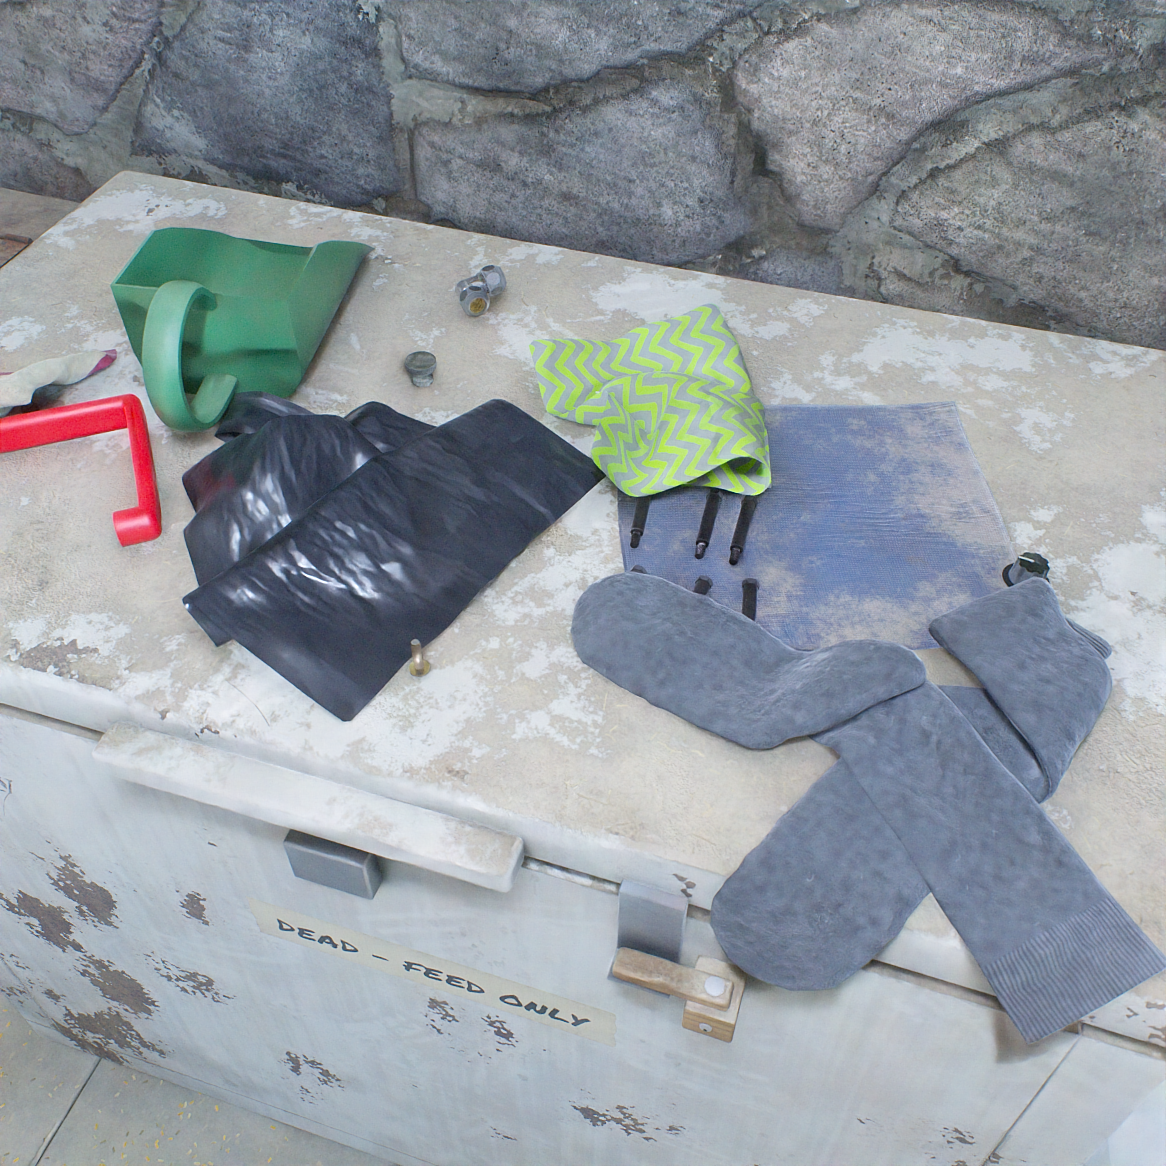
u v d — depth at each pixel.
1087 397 0.930
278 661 0.729
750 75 1.020
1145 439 0.895
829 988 0.655
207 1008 1.126
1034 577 0.763
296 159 1.245
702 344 0.935
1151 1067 0.650
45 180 1.373
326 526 0.786
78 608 0.778
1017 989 0.603
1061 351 0.973
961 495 0.850
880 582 0.792
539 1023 0.890
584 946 0.772
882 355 0.970
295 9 1.125
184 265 0.978
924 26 0.952
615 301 1.026
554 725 0.711
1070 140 0.981
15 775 0.871
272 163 1.260
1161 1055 0.643
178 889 0.931
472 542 0.797
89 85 1.256
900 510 0.840
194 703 0.724
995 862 0.636
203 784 0.710
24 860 0.994
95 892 0.995
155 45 1.217
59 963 1.173
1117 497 0.850
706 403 0.852
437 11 1.080
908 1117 0.796
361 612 0.768
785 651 0.740
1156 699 0.724
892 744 0.678
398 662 0.738
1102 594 0.785
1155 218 0.996
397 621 0.766
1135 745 0.701
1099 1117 0.709
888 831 0.648
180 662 0.746
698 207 1.121
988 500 0.846
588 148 1.115
